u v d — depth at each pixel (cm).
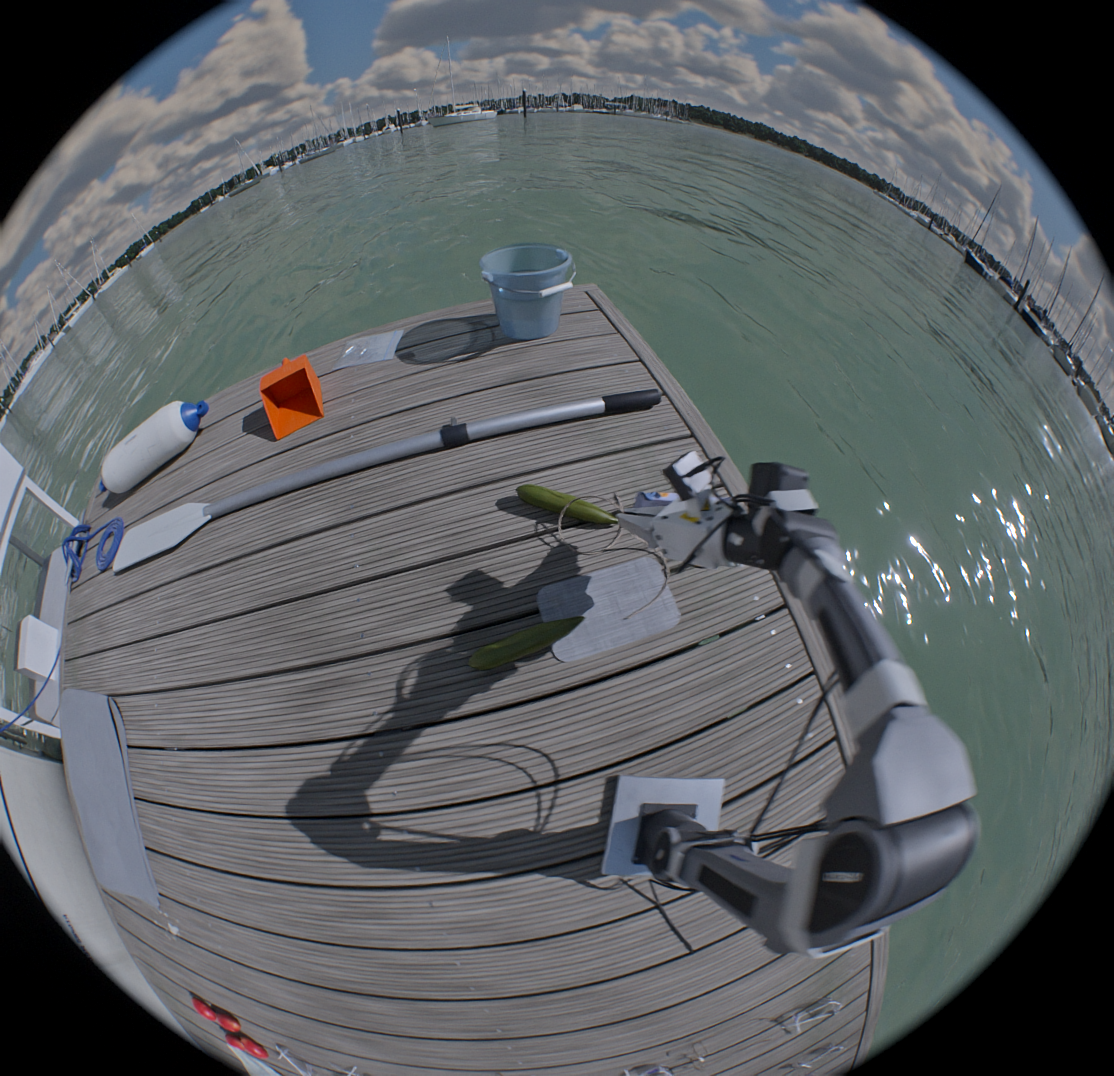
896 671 13.8
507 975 29.6
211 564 61.9
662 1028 20.6
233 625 56.0
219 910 27.5
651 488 67.1
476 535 63.6
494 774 46.3
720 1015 20.3
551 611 57.1
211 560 62.3
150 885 23.6
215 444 78.5
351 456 68.3
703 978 26.5
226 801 40.4
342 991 23.8
